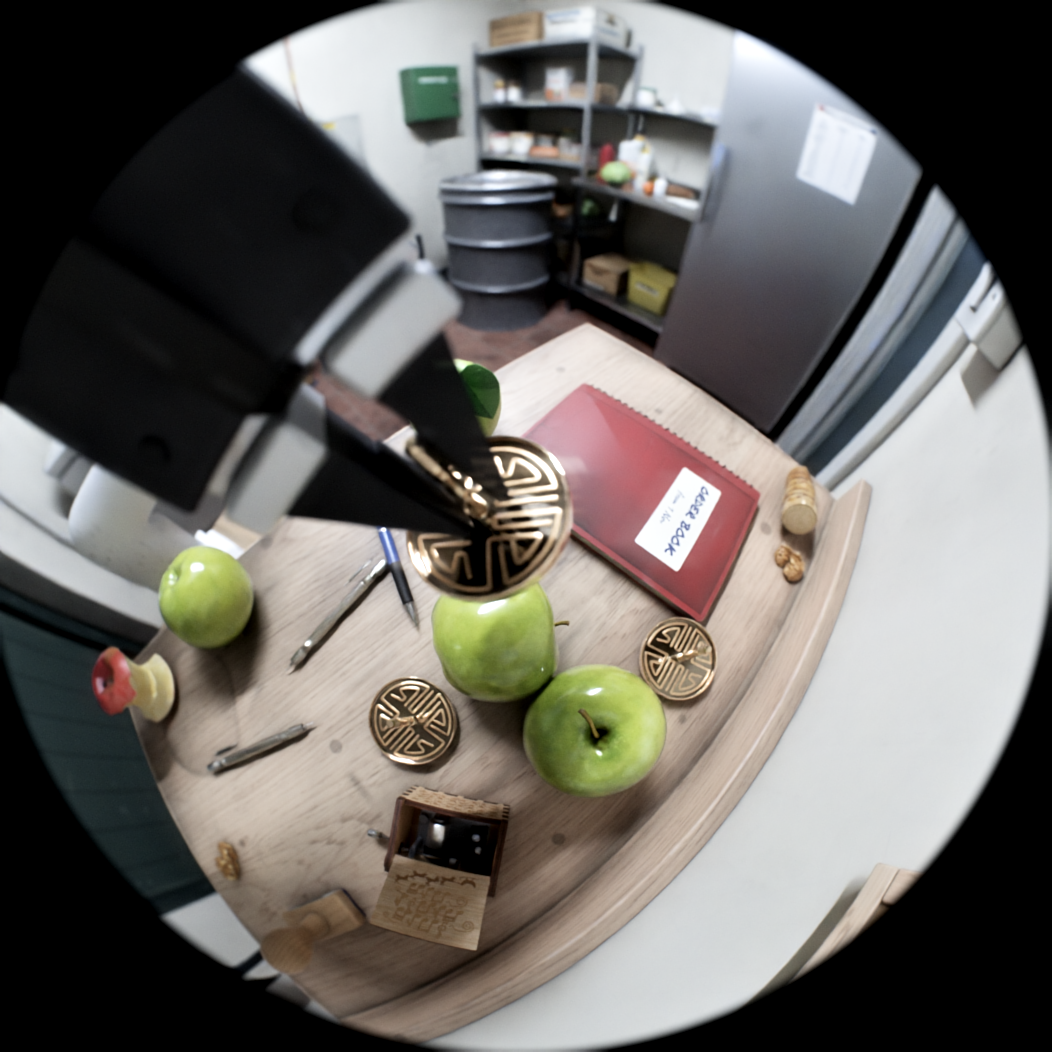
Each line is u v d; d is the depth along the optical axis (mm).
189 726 187
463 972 115
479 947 128
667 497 281
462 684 171
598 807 183
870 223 519
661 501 280
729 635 237
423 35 717
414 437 81
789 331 1029
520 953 115
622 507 277
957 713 57
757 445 331
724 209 878
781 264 876
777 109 444
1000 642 51
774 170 633
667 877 125
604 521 271
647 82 914
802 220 699
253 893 126
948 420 155
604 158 1200
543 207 1367
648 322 1700
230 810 160
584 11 525
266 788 175
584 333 415
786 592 252
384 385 60
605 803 184
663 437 314
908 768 64
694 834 137
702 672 219
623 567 257
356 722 207
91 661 532
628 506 278
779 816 110
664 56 722
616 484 288
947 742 54
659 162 1307
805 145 486
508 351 1851
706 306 1241
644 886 124
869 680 125
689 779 188
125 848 254
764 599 250
